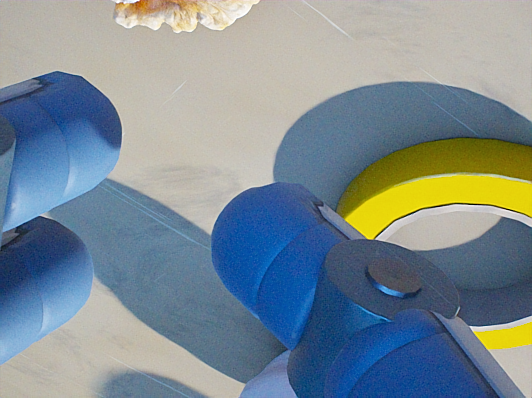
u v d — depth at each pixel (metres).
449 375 0.088
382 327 0.094
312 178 0.236
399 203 0.220
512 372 0.287
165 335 0.305
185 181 0.246
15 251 0.105
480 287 0.258
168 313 0.295
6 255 0.103
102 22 0.209
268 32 0.204
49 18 0.211
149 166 0.244
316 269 0.102
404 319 0.094
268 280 0.104
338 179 0.235
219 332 0.298
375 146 0.224
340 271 0.099
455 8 0.191
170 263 0.274
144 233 0.266
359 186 0.228
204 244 0.265
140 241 0.269
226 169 0.239
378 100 0.213
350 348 0.094
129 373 0.329
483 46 0.197
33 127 0.092
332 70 0.209
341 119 0.219
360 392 0.091
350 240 0.105
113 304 0.296
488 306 0.254
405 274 0.101
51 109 0.095
